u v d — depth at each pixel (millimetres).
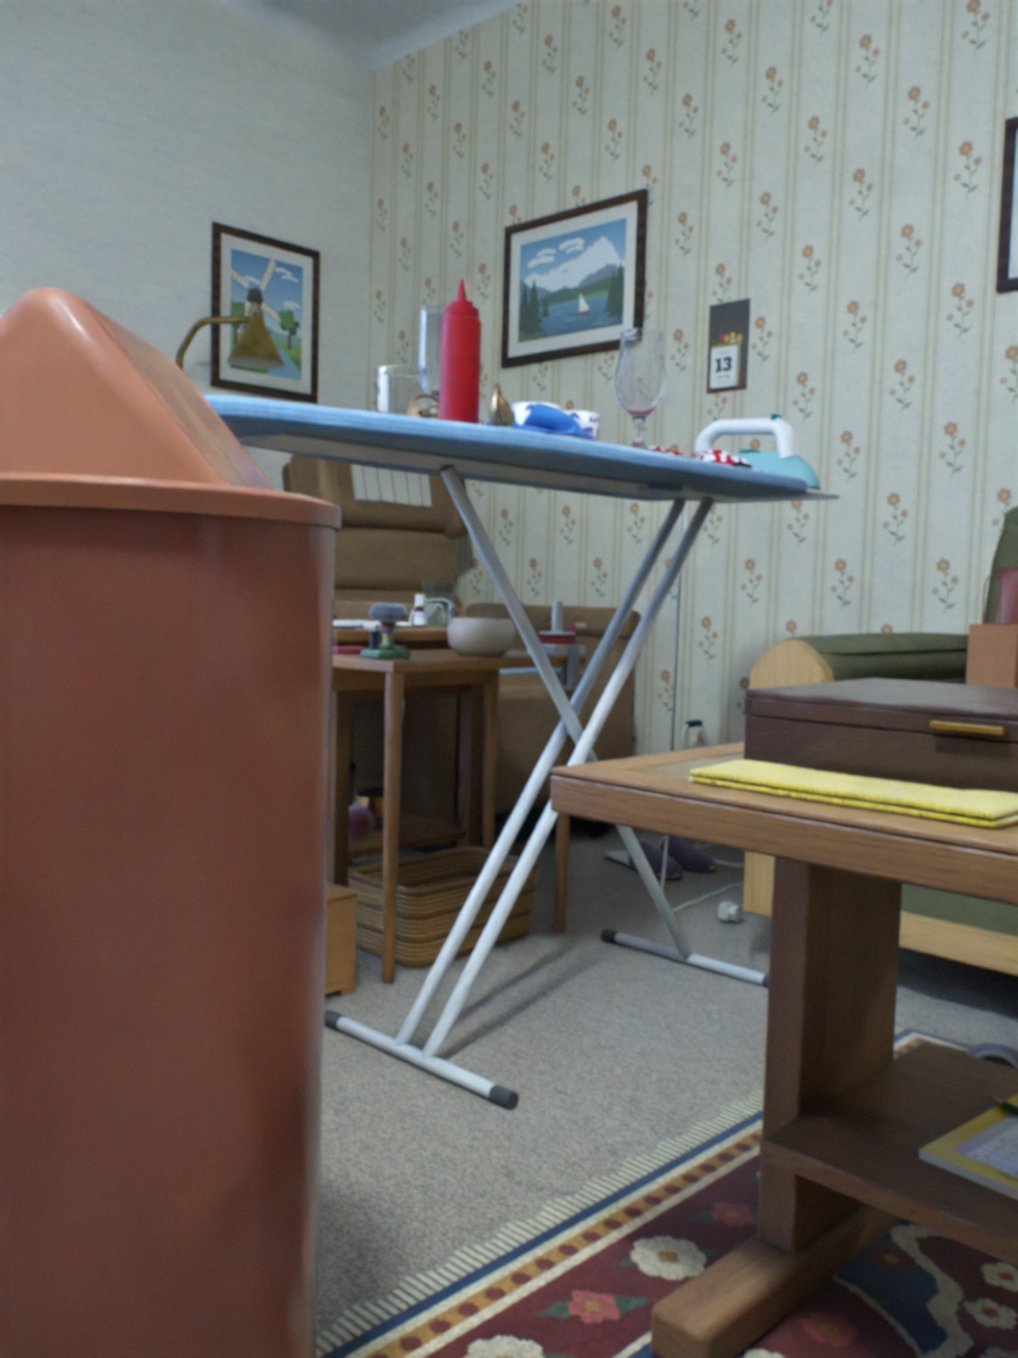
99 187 3442
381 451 1495
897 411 2803
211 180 3704
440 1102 1541
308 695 804
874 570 2857
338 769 2216
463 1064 1666
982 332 2655
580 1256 1180
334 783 2215
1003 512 2635
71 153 3375
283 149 3887
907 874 800
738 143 3090
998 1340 1064
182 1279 747
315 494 3218
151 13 3521
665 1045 1757
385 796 1976
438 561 3546
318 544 807
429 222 3947
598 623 3255
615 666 3242
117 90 3461
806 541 2985
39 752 691
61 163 3356
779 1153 1028
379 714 2841
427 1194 1305
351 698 2238
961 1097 1140
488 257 3755
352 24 3904
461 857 2383
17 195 3273
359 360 4176
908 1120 1086
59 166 3352
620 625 1968
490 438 1465
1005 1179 963
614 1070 1660
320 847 841
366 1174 1346
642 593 3360
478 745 2483
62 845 697
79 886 701
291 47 3882
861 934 1161
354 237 4122
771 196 3026
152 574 701
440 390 1561
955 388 2703
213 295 3718
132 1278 731
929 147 2729
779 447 2140
